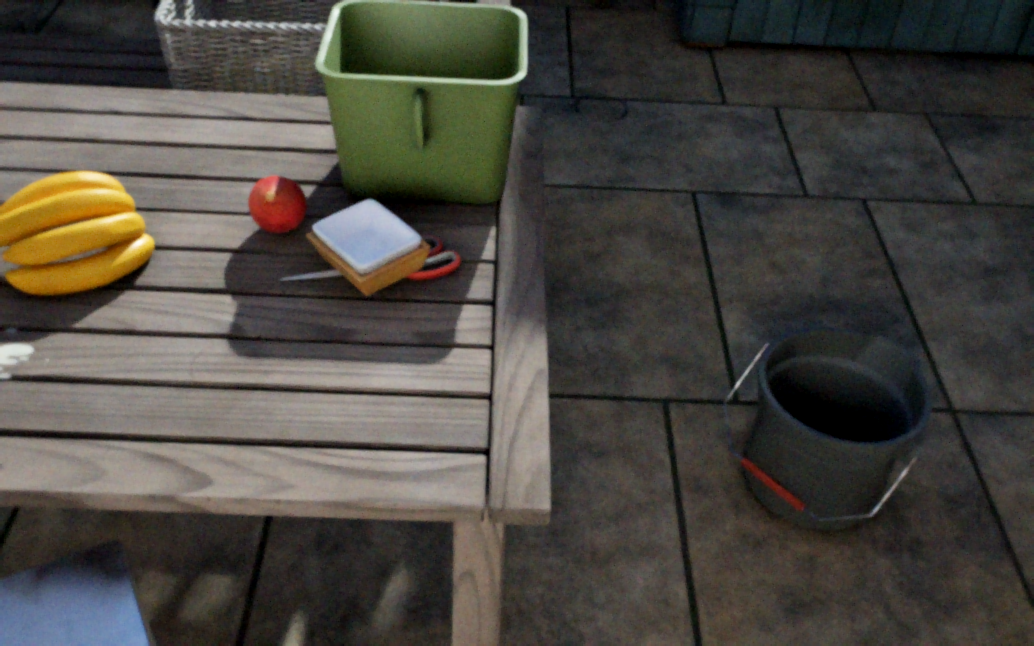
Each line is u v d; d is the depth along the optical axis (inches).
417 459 40.38
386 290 47.89
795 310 92.72
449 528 73.13
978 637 68.54
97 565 40.08
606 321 90.44
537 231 51.81
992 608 70.27
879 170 110.76
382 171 51.63
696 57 128.19
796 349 76.15
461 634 47.36
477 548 42.96
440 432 41.51
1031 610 70.30
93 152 55.24
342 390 43.10
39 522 71.89
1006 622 69.50
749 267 97.08
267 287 47.65
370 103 48.73
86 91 59.88
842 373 77.21
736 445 80.28
